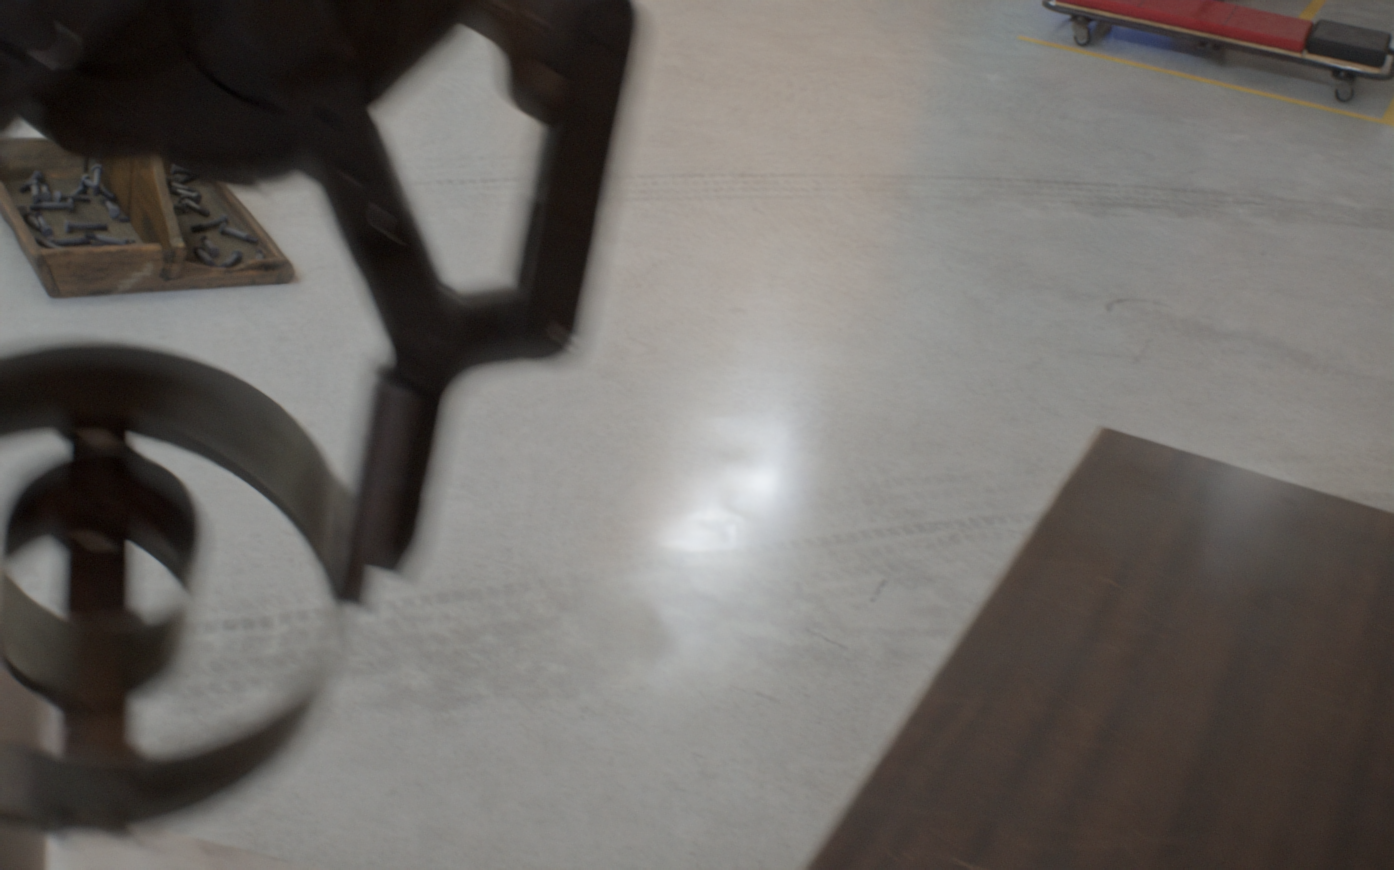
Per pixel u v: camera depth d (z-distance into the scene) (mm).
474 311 324
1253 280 4119
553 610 2610
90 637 305
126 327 3240
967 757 844
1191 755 866
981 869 776
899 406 3331
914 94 5091
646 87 4853
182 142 311
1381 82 5828
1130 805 827
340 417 3041
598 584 2684
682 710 2436
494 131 4398
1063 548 1026
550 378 3262
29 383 339
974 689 893
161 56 308
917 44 5563
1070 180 4590
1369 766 876
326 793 2204
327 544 341
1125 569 1014
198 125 310
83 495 331
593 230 318
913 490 3054
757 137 4595
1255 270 4177
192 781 303
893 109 4943
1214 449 3329
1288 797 846
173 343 3207
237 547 2657
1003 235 4183
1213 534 1062
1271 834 820
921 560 2856
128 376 343
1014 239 4169
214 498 2768
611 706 2425
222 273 3420
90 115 308
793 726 2434
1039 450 3241
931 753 843
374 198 309
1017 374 3516
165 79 309
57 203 3602
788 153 4514
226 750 301
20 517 324
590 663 2506
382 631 2514
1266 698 917
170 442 355
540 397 3192
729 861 2182
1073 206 4418
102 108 308
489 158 4227
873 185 4380
